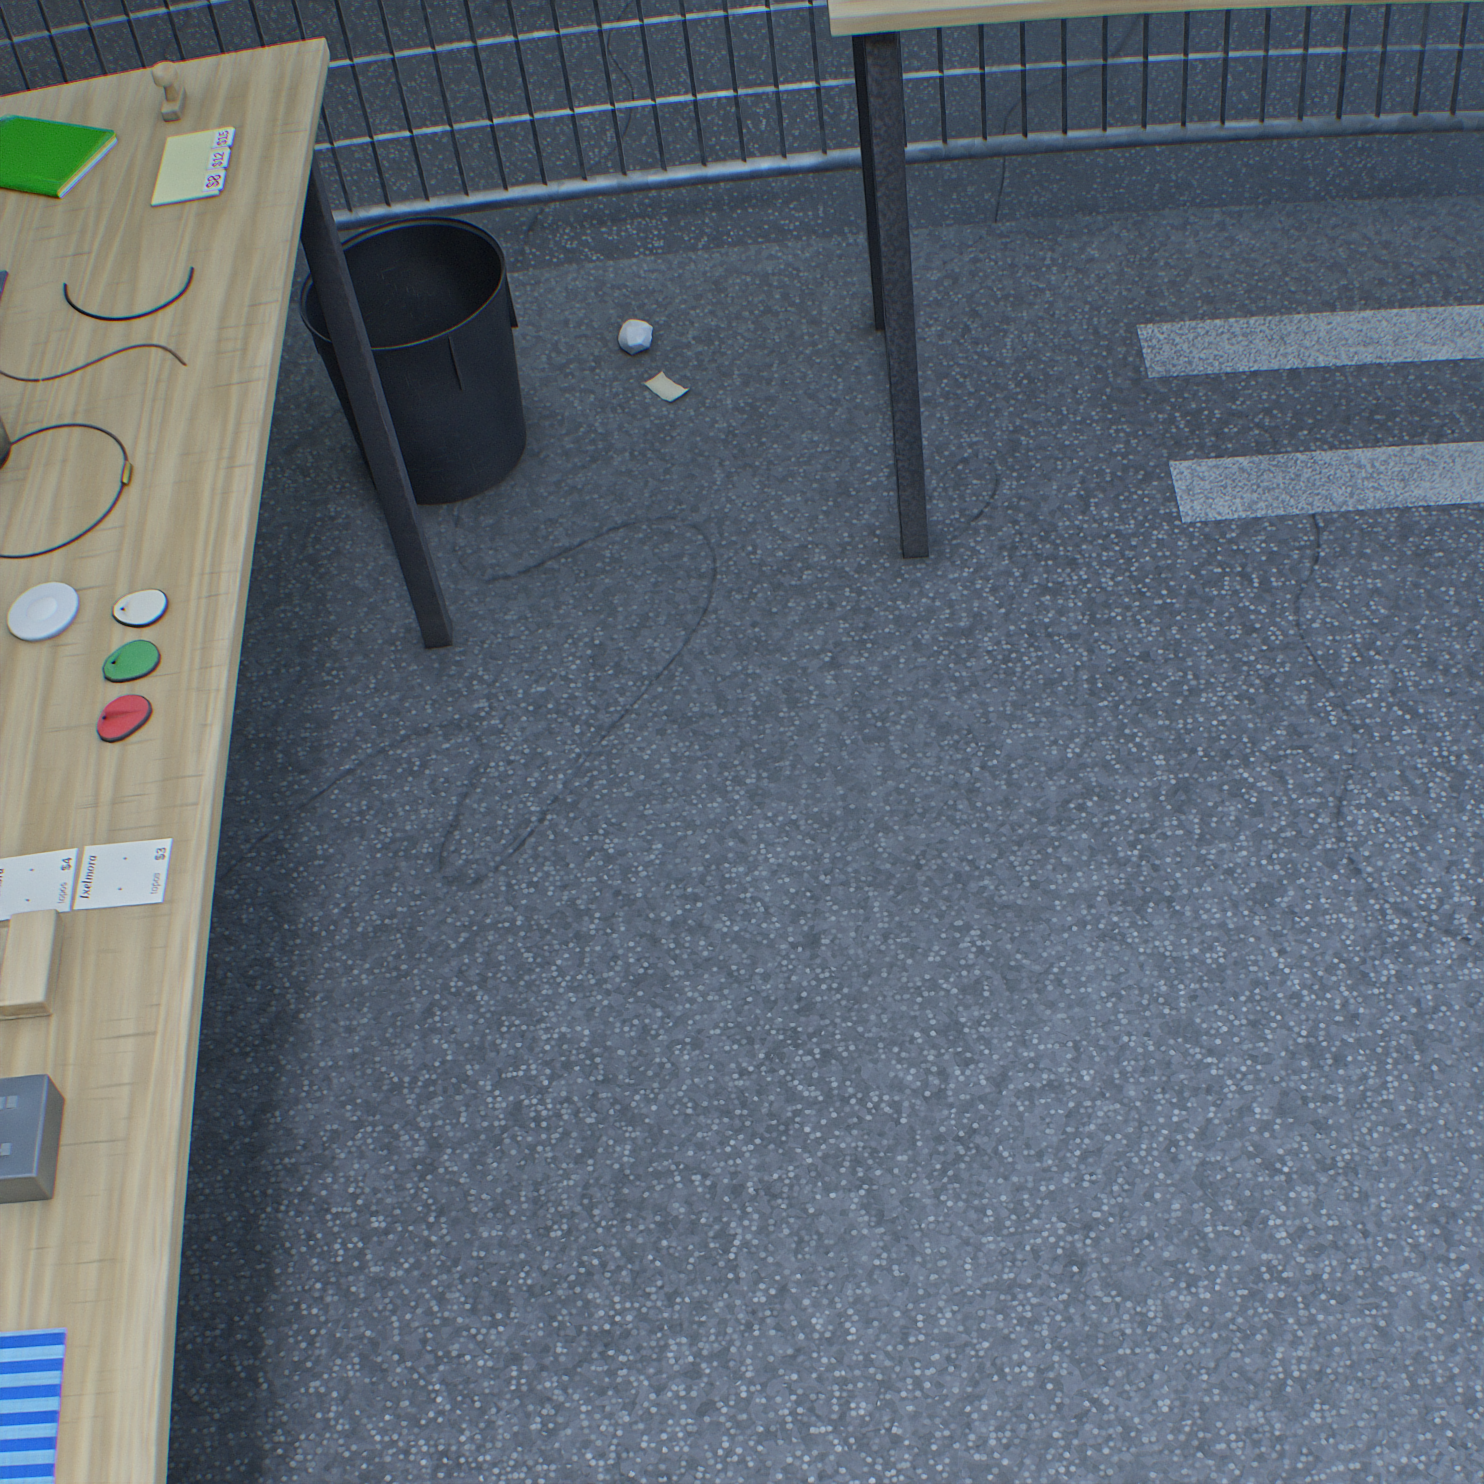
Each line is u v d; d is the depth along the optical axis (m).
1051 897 2.317
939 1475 2.000
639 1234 2.143
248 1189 2.191
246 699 2.527
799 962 2.293
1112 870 2.331
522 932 2.333
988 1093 2.201
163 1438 1.225
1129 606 2.519
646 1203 2.159
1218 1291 2.077
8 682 1.516
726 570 2.582
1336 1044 2.207
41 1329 1.251
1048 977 2.267
